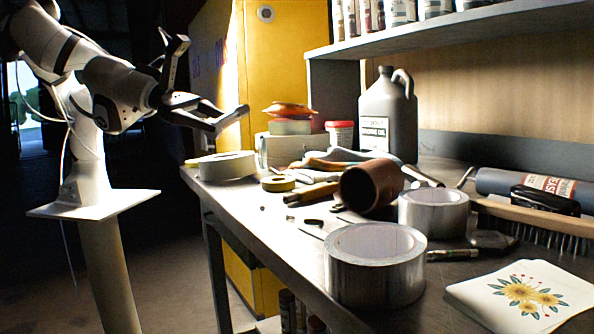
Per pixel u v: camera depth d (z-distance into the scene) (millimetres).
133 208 3697
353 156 868
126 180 5265
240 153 957
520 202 468
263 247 485
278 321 1312
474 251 383
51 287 1886
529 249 384
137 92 657
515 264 351
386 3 929
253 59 1437
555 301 266
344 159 871
